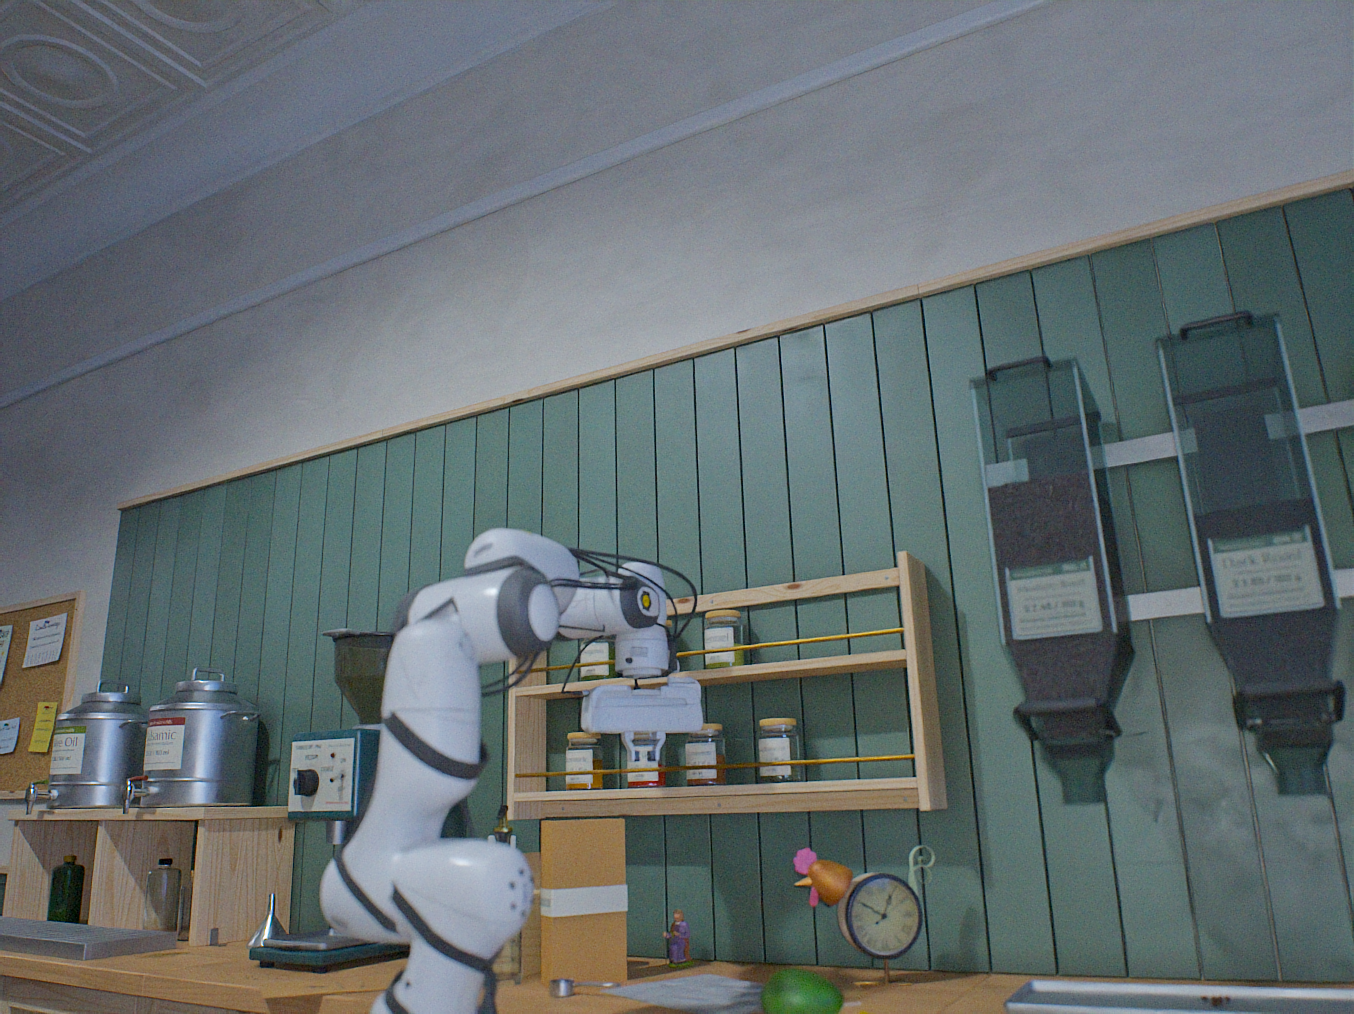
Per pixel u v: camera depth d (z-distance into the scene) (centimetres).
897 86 203.3
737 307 210.0
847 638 166.7
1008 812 157.0
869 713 172.0
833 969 162.9
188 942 213.4
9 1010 195.3
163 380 312.1
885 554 177.3
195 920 207.0
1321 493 145.7
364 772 186.8
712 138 224.2
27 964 189.9
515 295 243.1
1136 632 154.0
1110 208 175.4
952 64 198.1
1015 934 152.3
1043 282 174.6
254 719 234.8
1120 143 177.2
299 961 172.8
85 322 346.4
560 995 146.1
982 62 194.9
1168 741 151.4
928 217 192.8
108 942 191.7
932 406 179.7
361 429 259.5
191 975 170.1
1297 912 135.0
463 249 256.4
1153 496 157.4
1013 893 153.8
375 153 284.9
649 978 160.2
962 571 169.8
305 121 299.5
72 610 305.7
